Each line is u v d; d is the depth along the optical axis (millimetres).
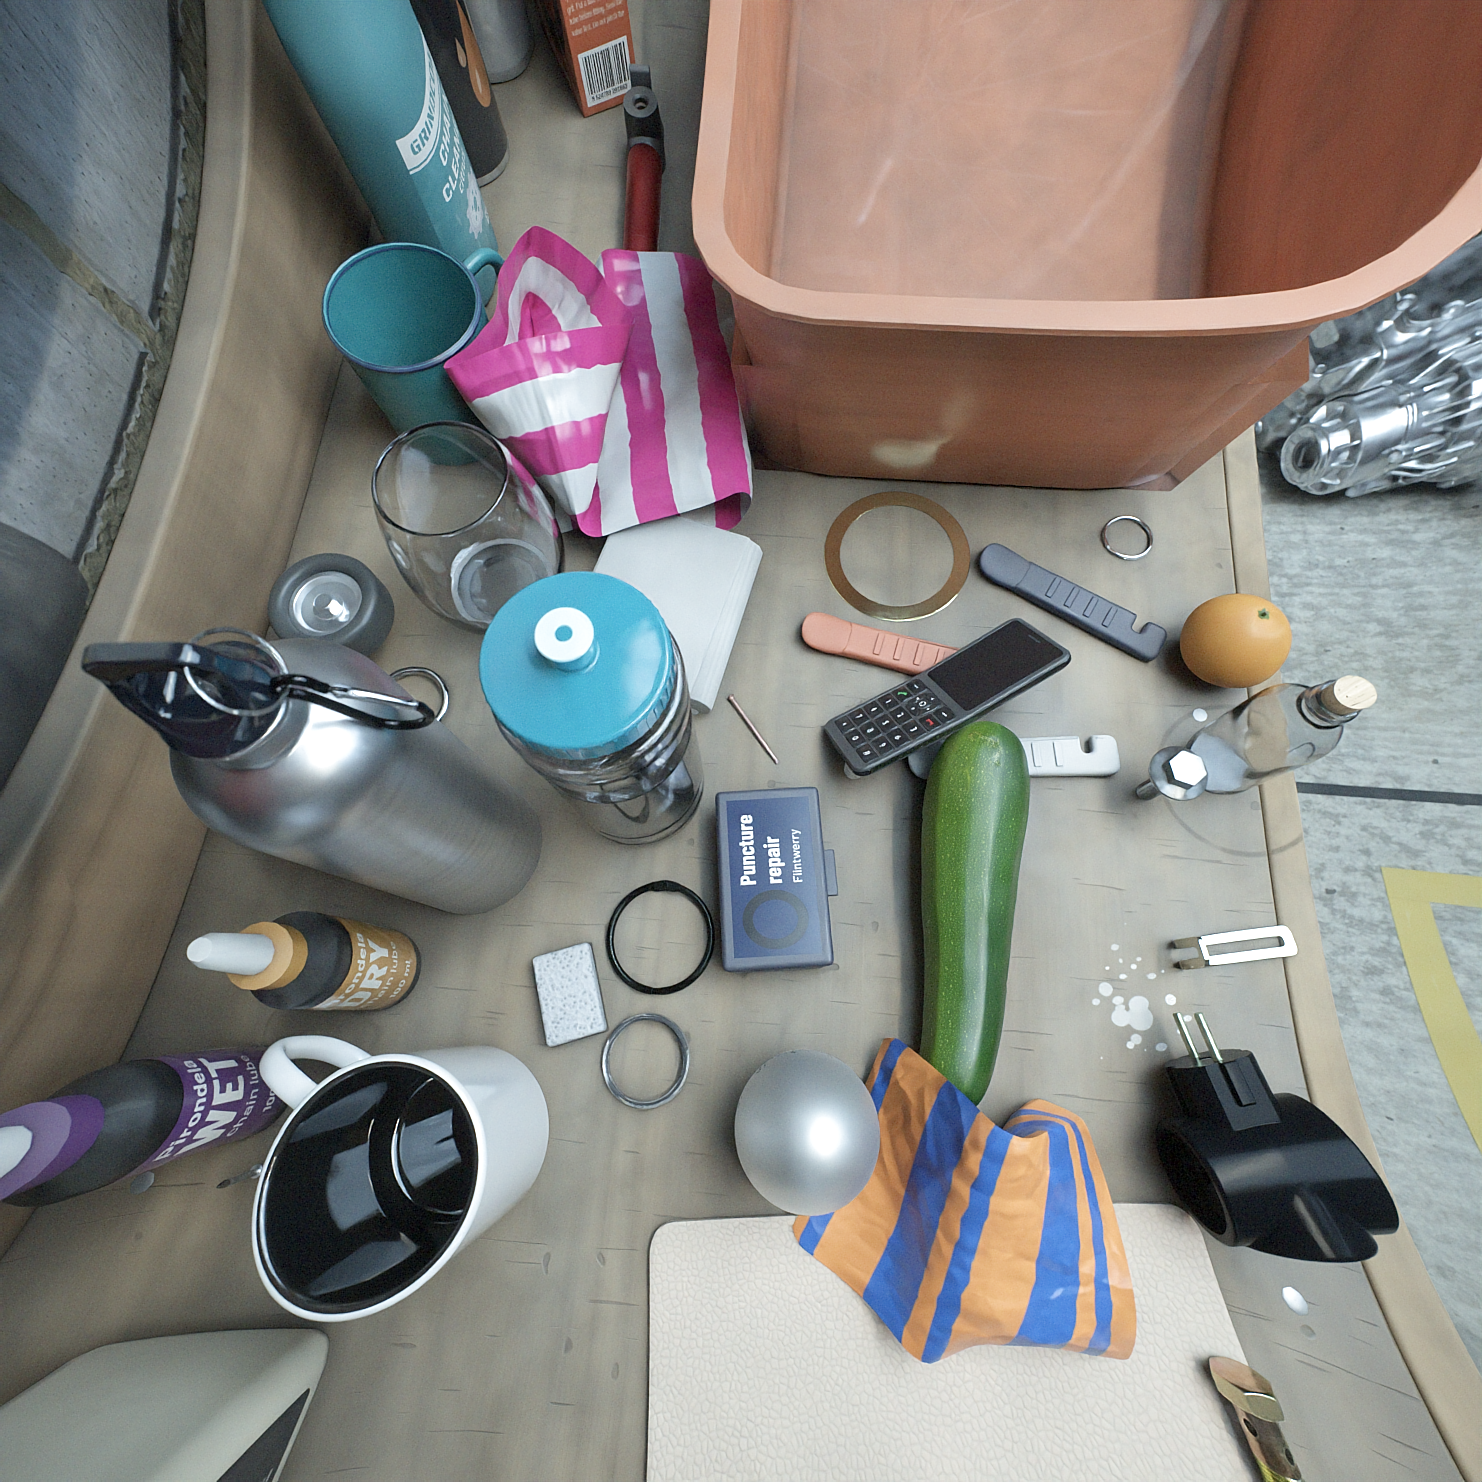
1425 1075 1233
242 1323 370
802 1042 399
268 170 474
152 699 217
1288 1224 336
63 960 367
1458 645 1437
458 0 519
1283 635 410
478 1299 368
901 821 433
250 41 480
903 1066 372
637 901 421
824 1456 347
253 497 452
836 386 413
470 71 533
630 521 460
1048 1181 331
